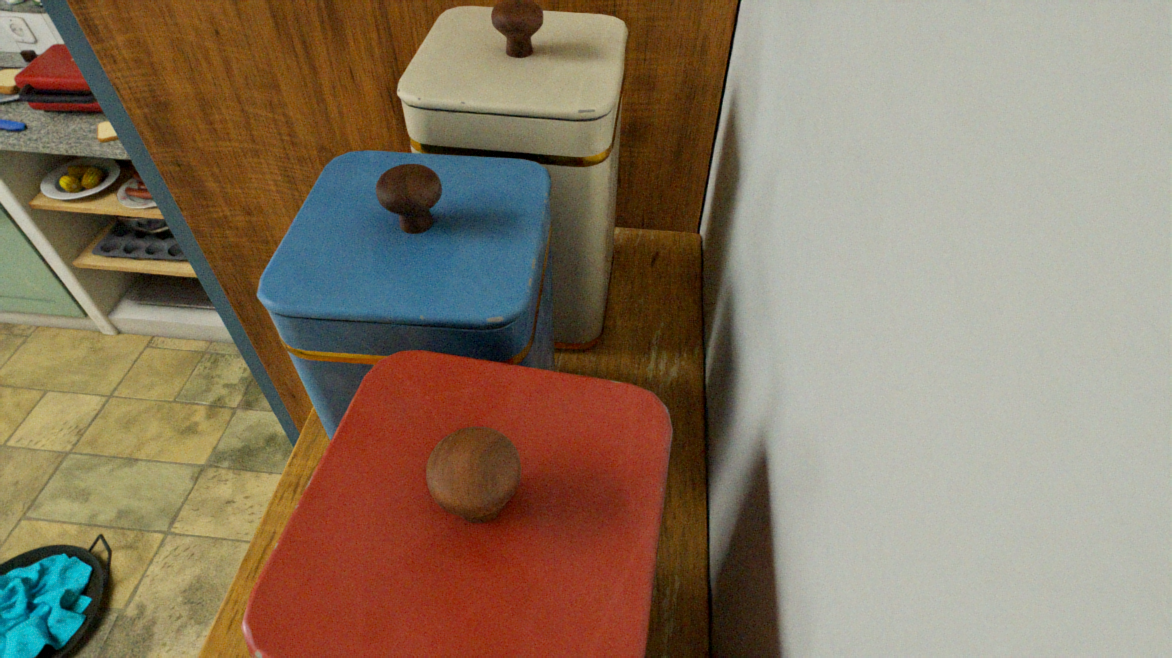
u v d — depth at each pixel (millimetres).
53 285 2439
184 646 1877
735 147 388
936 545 112
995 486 97
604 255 392
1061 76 90
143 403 2427
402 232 283
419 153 323
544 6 433
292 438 875
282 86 496
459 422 219
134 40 482
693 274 494
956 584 105
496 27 333
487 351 263
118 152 1927
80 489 2197
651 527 195
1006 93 103
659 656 317
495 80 330
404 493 201
